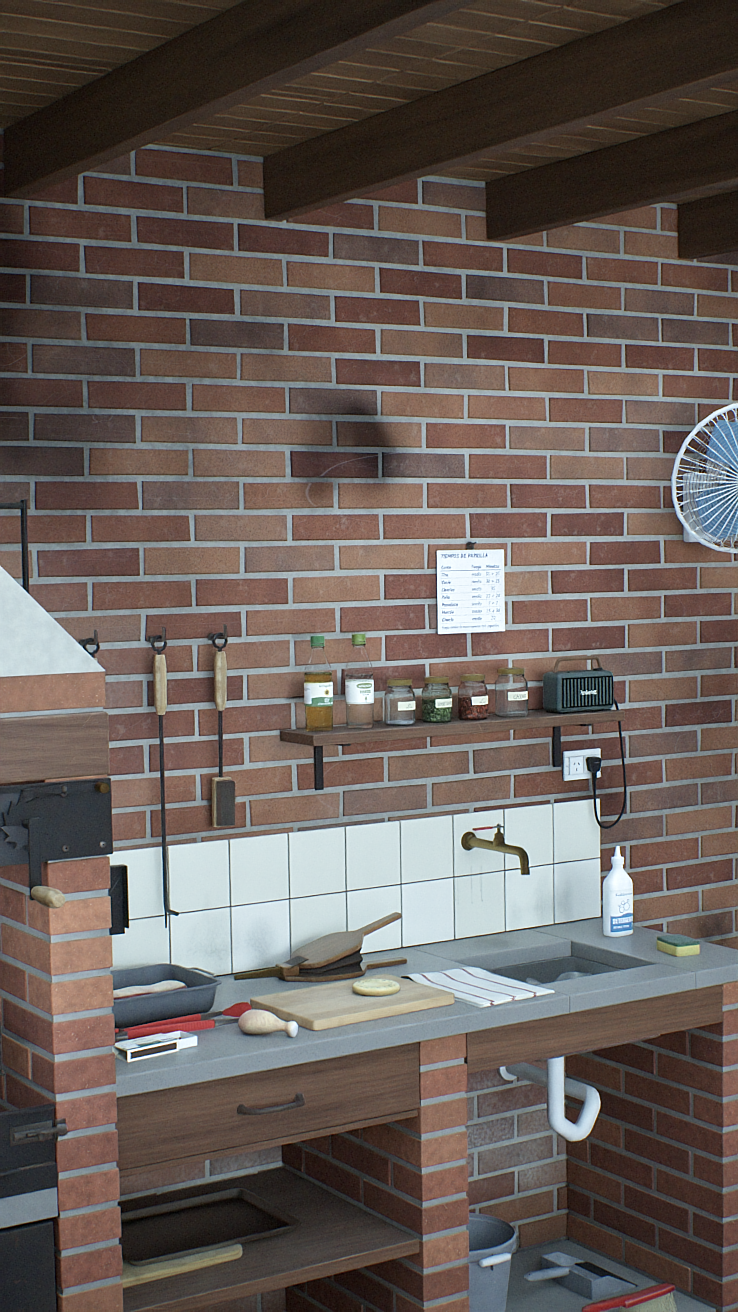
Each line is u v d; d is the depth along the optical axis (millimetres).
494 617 4597
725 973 4228
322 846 4353
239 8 3011
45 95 3592
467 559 4546
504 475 4605
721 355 4975
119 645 4069
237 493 4204
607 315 4758
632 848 4878
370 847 4425
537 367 4652
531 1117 4735
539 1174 4757
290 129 3930
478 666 4586
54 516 3968
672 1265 4469
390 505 4427
